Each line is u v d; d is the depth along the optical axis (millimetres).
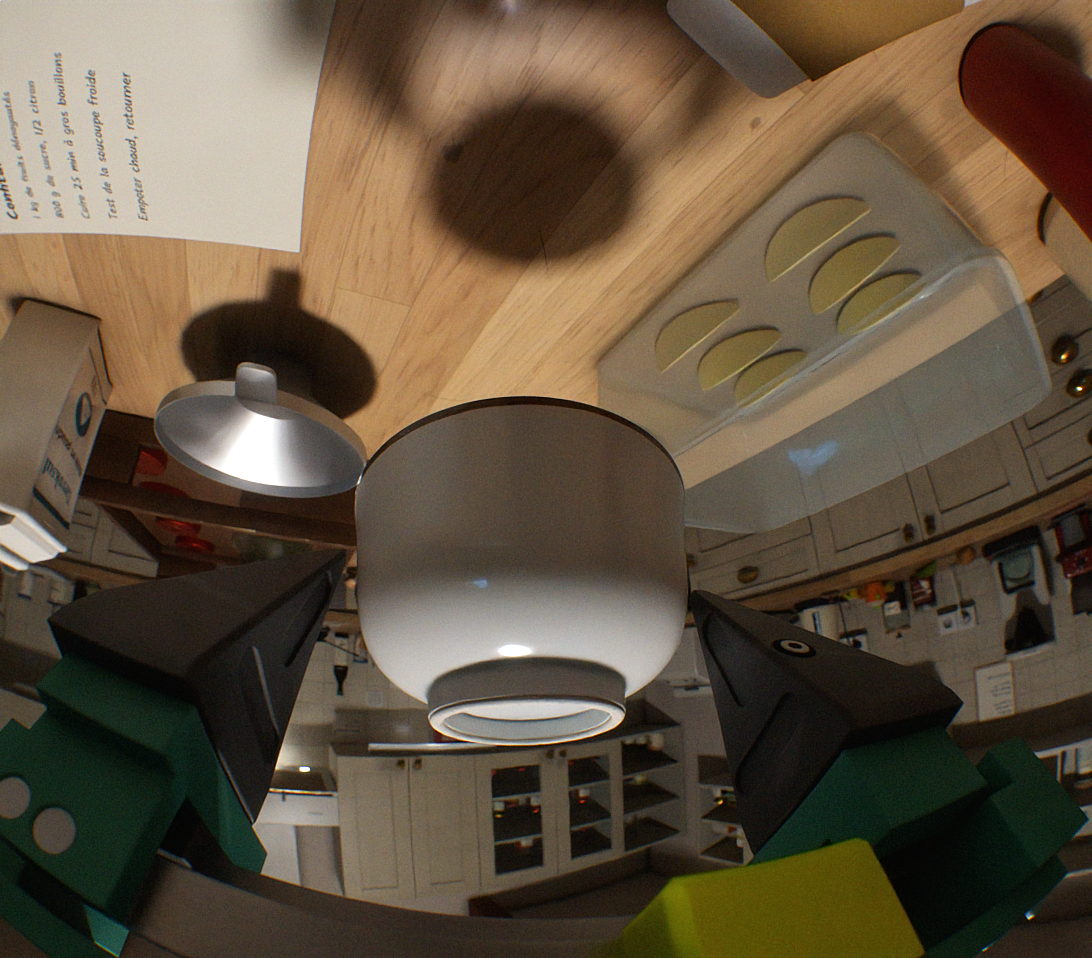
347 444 280
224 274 196
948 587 1368
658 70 124
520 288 229
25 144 85
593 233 198
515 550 78
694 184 171
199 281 196
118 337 220
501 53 119
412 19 103
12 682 1026
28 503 148
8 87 56
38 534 170
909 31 61
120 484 278
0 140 74
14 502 141
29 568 1005
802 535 1469
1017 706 967
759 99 130
